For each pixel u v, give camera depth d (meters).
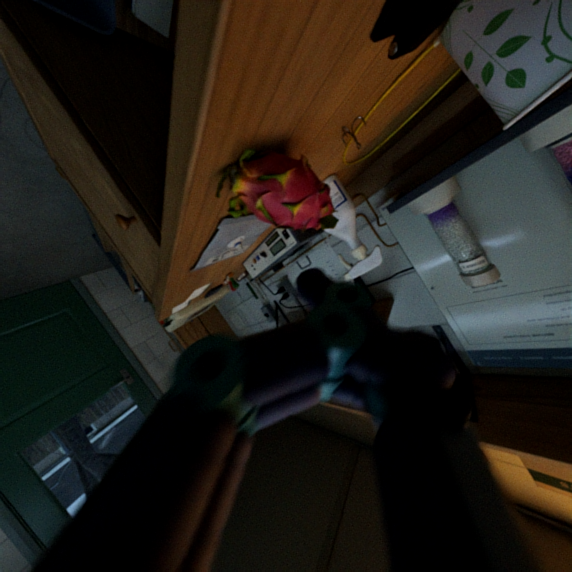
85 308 1.495
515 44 0.133
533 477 0.409
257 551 0.997
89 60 0.392
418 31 0.117
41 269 1.236
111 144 0.356
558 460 0.339
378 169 0.463
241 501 1.297
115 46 0.447
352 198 0.531
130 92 0.425
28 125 0.637
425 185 0.289
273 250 0.506
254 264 0.594
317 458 1.255
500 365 0.414
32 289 1.355
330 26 0.110
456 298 0.409
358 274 0.400
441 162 0.400
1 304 1.258
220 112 0.118
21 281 1.228
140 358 1.587
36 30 0.348
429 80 0.245
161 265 0.329
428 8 0.109
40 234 1.013
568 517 0.571
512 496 0.660
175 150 0.146
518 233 0.312
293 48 0.109
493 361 0.419
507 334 0.382
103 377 1.420
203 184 0.169
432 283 0.425
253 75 0.110
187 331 1.462
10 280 1.170
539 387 0.442
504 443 0.395
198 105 0.111
